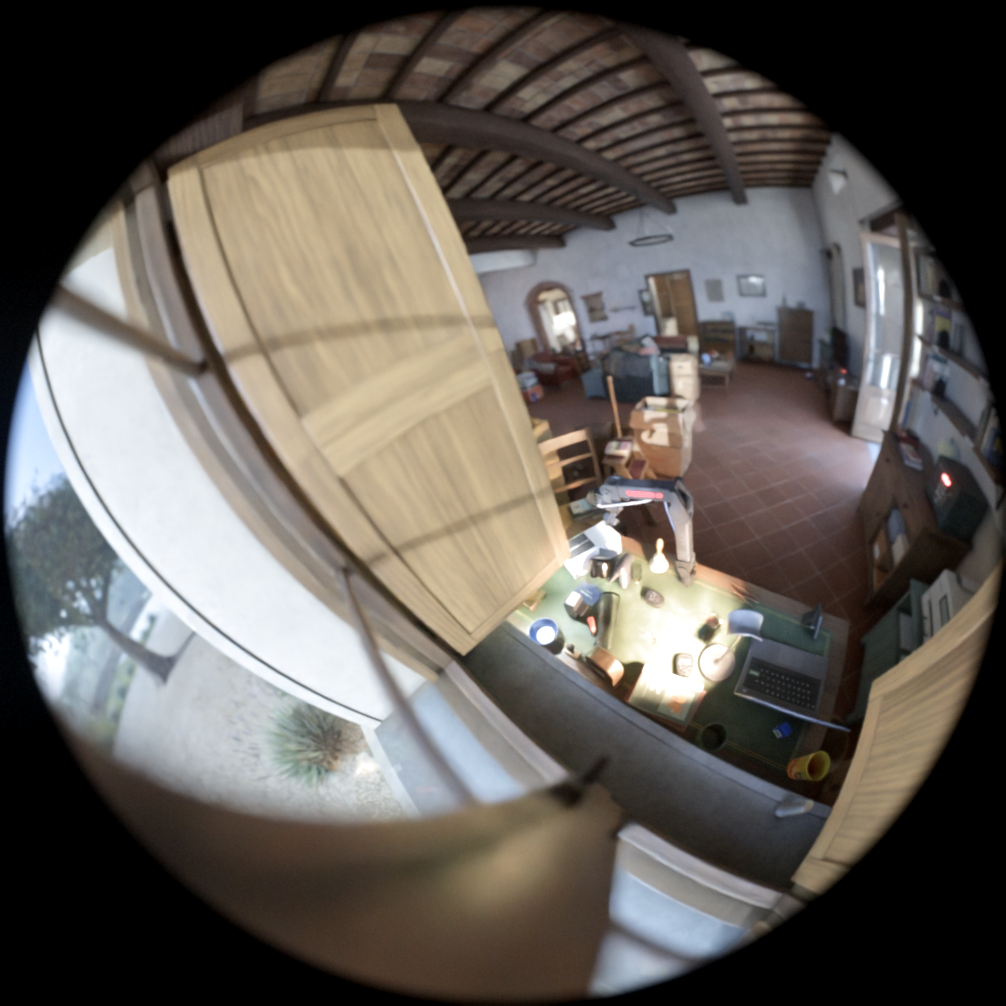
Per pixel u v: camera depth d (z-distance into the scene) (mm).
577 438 1811
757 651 584
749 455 2253
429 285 336
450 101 555
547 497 631
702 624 764
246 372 231
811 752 263
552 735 498
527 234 4643
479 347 422
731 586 810
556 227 4552
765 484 1901
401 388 370
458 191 2129
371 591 439
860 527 1079
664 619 845
